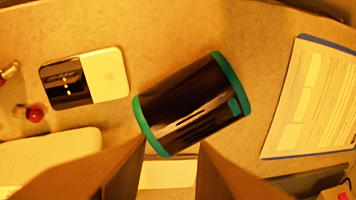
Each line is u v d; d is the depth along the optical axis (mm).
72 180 63
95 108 314
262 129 352
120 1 235
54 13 236
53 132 333
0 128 322
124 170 84
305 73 288
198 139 255
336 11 452
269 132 350
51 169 68
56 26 246
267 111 332
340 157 420
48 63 262
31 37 250
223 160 93
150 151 364
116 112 320
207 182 97
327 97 314
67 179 63
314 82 297
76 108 312
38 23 241
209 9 243
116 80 277
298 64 280
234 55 278
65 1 229
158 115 243
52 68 262
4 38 245
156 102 246
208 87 227
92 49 267
